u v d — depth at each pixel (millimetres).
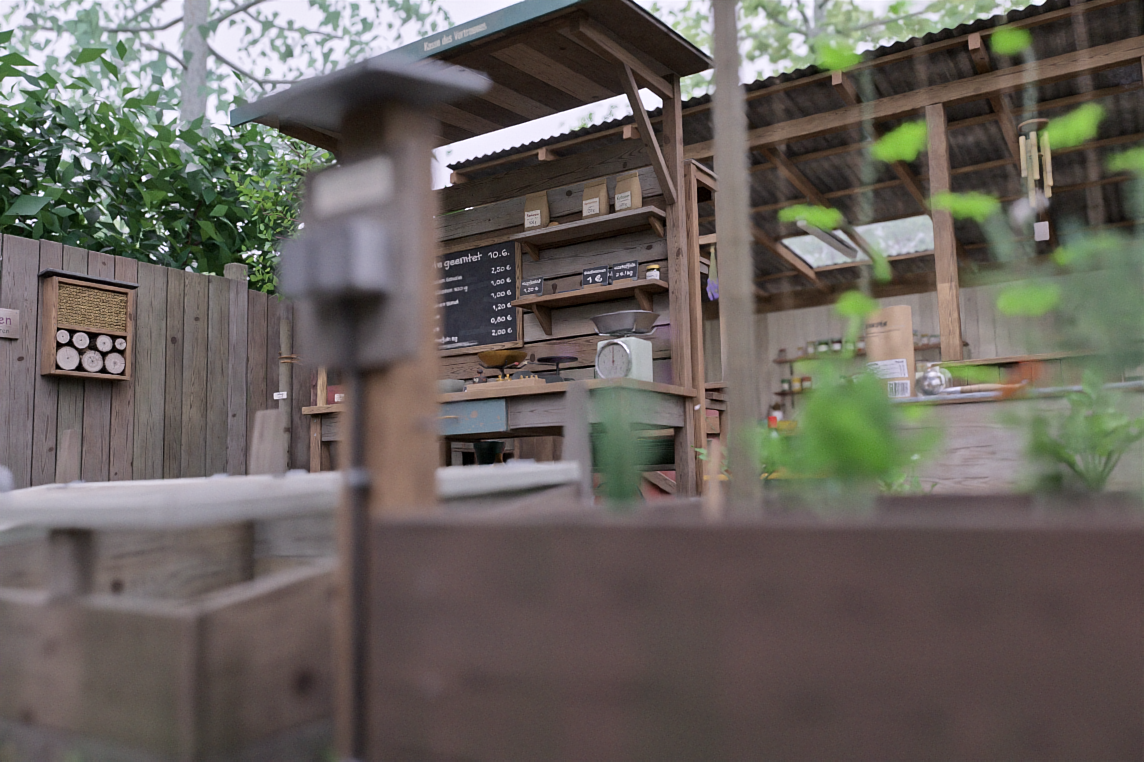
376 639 874
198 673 1064
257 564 2241
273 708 1147
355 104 1162
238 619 1114
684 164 3822
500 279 4200
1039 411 975
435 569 841
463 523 827
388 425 1084
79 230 5182
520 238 3990
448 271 4375
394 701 856
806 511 662
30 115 4640
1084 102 5217
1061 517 570
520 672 781
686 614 702
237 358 4826
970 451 3012
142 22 12285
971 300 7982
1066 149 5748
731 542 687
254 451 2323
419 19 13058
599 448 970
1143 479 2746
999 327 7844
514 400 3447
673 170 3720
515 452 5907
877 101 4977
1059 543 570
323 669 1217
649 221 3702
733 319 1466
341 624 1101
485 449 4434
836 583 642
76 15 8619
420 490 1115
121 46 5002
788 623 659
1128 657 546
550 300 3884
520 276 4130
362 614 1072
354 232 1036
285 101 1106
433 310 1160
